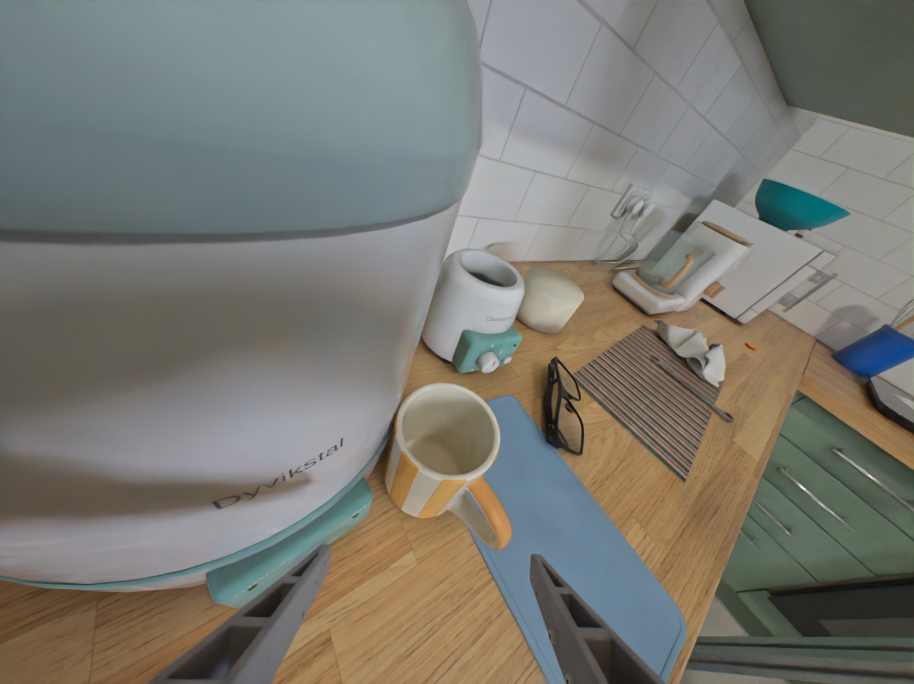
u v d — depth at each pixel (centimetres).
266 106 19.0
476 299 32.2
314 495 14.6
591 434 38.9
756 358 79.8
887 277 102.3
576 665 7.2
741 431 51.4
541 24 37.8
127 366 5.0
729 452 46.0
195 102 18.1
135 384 5.3
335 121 19.2
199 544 11.6
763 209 91.9
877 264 103.4
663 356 61.8
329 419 10.5
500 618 22.1
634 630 24.2
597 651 7.5
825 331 115.6
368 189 6.0
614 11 41.4
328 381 8.9
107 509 7.6
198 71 17.3
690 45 52.7
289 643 8.0
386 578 21.6
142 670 15.6
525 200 59.0
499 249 65.8
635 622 24.7
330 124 19.4
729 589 116.7
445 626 20.8
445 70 35.9
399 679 18.3
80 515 7.4
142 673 15.6
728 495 39.2
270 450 9.3
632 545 29.7
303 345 7.1
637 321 71.1
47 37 14.0
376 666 18.4
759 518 99.7
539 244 72.5
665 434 43.7
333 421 10.8
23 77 14.1
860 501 81.3
